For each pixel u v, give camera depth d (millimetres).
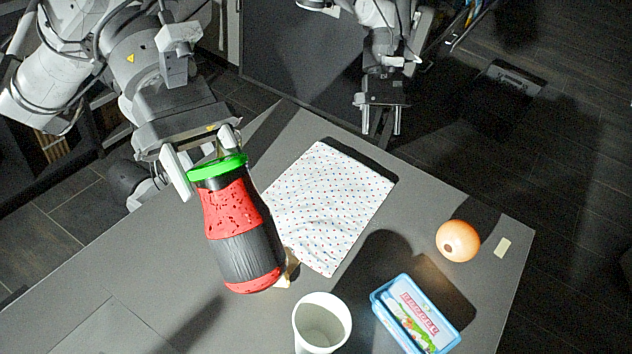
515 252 896
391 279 812
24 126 1816
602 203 2380
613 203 2392
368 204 923
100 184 2020
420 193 981
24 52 647
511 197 2319
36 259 1712
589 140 2791
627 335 1815
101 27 402
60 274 733
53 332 665
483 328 765
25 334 657
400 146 2498
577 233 2195
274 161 993
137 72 433
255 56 2413
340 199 910
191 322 705
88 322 683
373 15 843
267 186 936
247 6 2225
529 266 2007
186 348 675
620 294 1960
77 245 1781
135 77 439
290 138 1056
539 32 3883
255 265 427
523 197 2331
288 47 2253
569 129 2850
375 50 858
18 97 553
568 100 3111
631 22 4379
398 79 872
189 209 865
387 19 855
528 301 1872
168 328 693
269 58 2369
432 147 2529
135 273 753
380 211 927
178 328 695
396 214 927
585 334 1793
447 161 2459
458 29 2969
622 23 4323
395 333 717
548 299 1893
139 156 433
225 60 2782
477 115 2642
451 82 3069
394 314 721
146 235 810
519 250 901
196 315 714
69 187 1984
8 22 1408
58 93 554
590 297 1928
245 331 706
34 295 701
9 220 1820
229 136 470
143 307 712
